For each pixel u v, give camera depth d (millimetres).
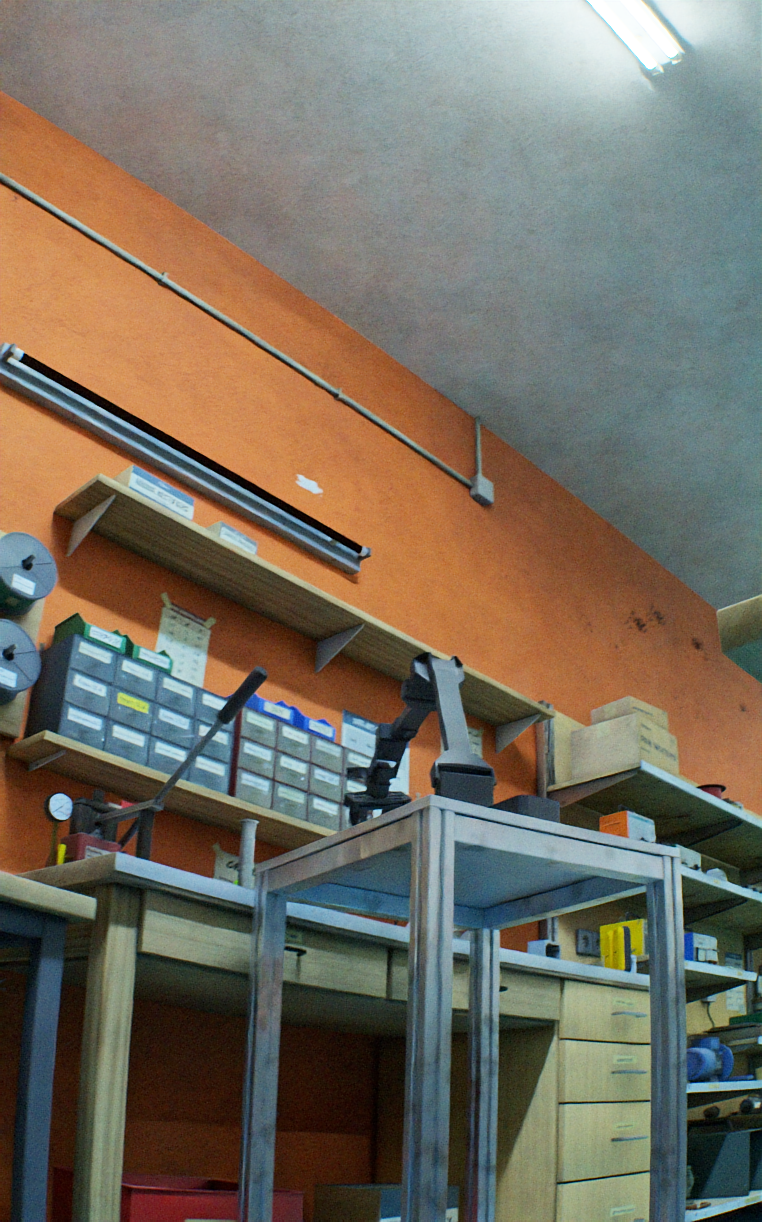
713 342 3496
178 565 2554
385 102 2700
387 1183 2131
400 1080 2439
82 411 2475
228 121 2764
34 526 2312
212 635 2621
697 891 3440
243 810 2292
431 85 2642
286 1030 2361
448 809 1318
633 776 3273
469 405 3879
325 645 2864
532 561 3917
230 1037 2236
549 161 2860
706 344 3508
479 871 1595
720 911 3623
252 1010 1531
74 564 2366
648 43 2421
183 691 2277
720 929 4106
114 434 2533
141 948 1509
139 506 2330
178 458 2674
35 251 2556
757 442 3976
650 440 4009
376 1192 1891
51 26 2435
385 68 2596
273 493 2964
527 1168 2082
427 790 3044
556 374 3702
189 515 2465
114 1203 1304
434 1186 1080
